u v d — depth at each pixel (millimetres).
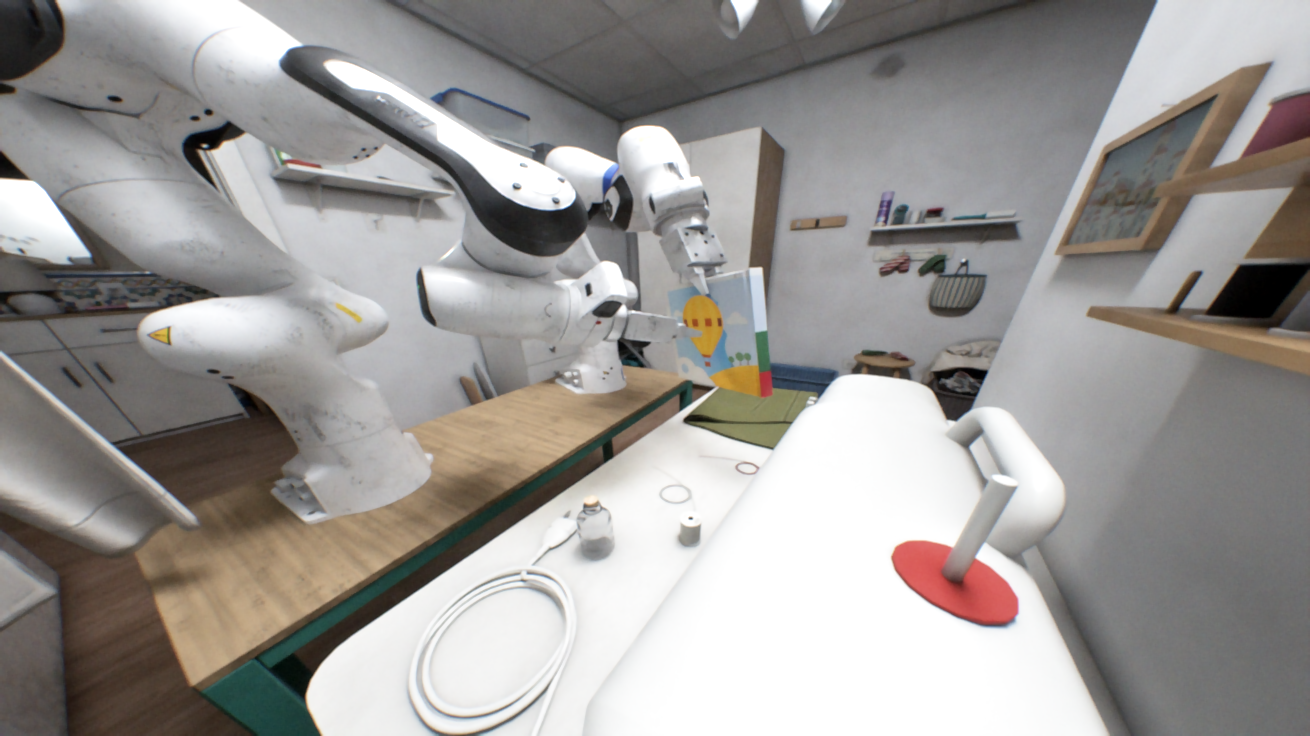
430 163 273
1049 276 559
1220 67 325
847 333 2363
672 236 470
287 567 396
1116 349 359
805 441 207
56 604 972
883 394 279
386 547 423
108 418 1843
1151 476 279
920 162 1842
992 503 95
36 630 835
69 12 252
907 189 1912
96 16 255
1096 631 290
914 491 156
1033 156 1634
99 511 315
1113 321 254
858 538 129
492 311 319
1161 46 428
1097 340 394
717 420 715
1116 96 504
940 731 75
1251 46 297
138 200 321
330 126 278
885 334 2246
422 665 290
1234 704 190
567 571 378
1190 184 218
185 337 308
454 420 784
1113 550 295
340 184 1370
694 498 495
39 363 1655
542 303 343
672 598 116
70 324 1697
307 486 477
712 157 1936
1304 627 172
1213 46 341
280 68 256
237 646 313
